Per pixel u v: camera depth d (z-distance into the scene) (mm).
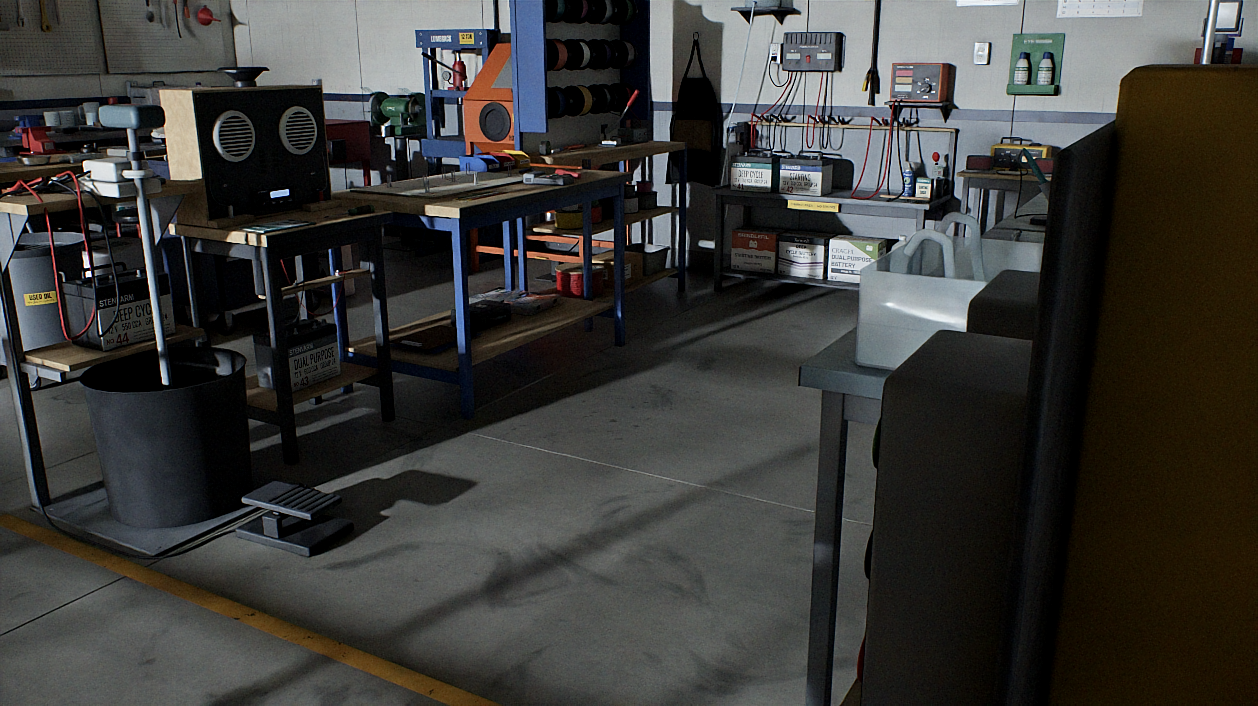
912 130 5825
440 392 4389
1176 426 357
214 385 3088
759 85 6222
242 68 3551
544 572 2875
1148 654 382
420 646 2520
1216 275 339
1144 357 357
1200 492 358
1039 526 318
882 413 347
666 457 3682
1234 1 2742
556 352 4963
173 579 2842
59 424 4027
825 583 1871
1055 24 5321
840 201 5626
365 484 3461
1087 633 391
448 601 2725
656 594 2757
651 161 6729
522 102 5172
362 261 3897
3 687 2363
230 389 3153
